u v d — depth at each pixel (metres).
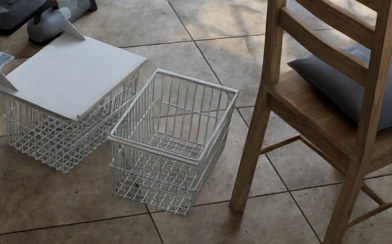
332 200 2.829
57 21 3.387
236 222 2.705
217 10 3.741
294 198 2.820
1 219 2.611
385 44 2.034
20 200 2.687
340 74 2.411
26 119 2.942
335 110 2.421
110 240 2.590
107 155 2.902
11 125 2.979
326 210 2.788
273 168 2.932
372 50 2.070
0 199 2.681
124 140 2.594
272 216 2.742
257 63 3.437
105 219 2.662
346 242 2.677
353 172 2.291
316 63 2.465
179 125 3.070
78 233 2.600
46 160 2.845
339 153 2.335
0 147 2.880
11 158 2.841
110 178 2.812
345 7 3.883
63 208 2.679
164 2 3.752
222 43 3.530
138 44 3.464
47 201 2.696
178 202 2.753
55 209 2.672
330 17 2.146
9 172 2.785
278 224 2.715
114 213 2.685
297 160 2.978
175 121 2.985
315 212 2.775
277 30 2.375
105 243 2.578
